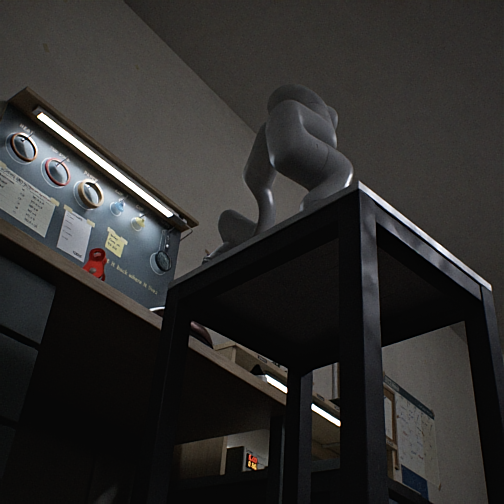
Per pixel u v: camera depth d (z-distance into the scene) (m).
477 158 3.216
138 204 2.324
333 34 2.704
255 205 2.998
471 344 1.059
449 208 3.544
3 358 1.078
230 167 2.926
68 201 2.062
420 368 3.946
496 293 4.187
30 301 1.154
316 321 1.255
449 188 3.412
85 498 1.803
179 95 2.777
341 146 3.231
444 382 4.187
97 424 1.816
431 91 2.902
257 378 1.568
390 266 1.081
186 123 2.755
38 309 1.163
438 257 1.028
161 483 0.999
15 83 2.062
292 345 1.346
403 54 2.754
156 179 2.478
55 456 1.768
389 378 3.559
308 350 1.338
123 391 1.643
